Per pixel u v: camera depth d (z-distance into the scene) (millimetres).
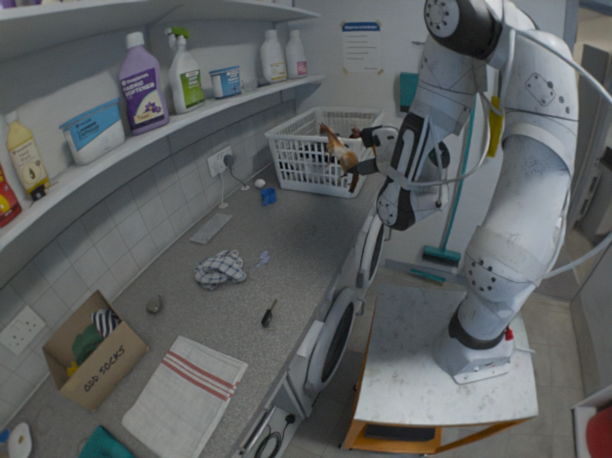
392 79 1198
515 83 206
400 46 1067
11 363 302
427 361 501
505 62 209
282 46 1232
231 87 766
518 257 233
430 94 374
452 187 1397
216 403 442
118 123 476
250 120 1173
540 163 214
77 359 385
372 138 639
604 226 1618
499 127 1010
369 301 1732
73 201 514
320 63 1300
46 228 439
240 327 615
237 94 796
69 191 350
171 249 879
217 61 879
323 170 1021
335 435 1033
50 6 174
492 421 344
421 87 387
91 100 483
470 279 296
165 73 688
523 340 477
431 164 475
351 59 1217
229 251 813
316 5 1079
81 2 219
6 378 278
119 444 294
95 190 580
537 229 229
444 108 369
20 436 233
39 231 418
